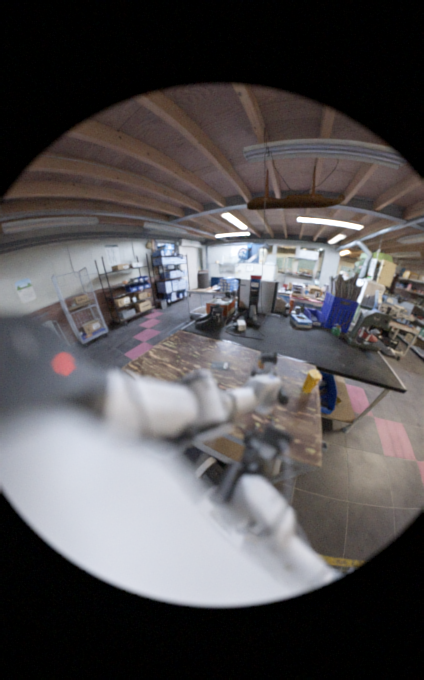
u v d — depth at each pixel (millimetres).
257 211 2483
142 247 3785
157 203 2041
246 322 1396
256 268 4849
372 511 399
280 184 1496
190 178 1324
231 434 501
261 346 1068
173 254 4168
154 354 973
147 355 962
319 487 690
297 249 4953
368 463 716
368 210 1172
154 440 191
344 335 1178
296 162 927
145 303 3873
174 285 4678
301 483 748
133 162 873
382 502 414
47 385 59
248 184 1621
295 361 883
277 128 508
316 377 581
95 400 102
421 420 805
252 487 175
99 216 1917
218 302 1664
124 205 1893
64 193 778
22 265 1276
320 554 300
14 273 1182
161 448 1034
